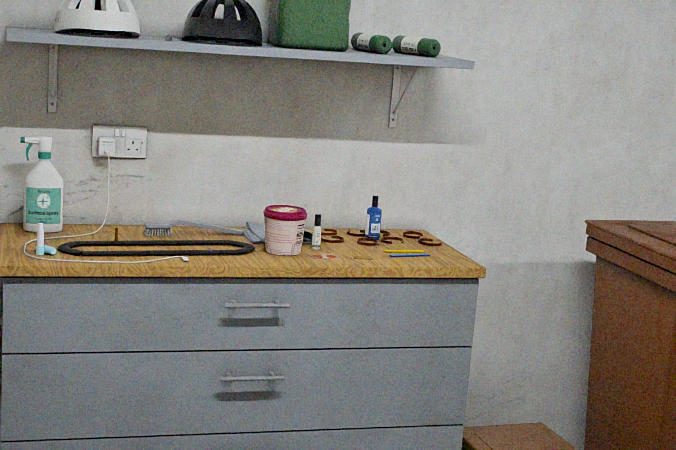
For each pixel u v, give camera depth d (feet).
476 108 10.885
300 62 10.305
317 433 9.516
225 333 9.095
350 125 10.569
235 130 10.275
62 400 8.841
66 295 8.669
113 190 10.085
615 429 10.566
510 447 10.302
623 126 11.371
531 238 11.357
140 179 10.131
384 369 9.560
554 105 11.108
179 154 10.180
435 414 9.791
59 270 8.560
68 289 8.663
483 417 11.654
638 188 11.574
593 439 10.964
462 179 11.006
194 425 9.193
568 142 11.238
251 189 10.437
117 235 9.336
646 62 11.286
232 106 10.219
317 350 9.351
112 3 8.915
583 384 11.904
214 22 9.134
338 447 9.600
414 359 9.618
